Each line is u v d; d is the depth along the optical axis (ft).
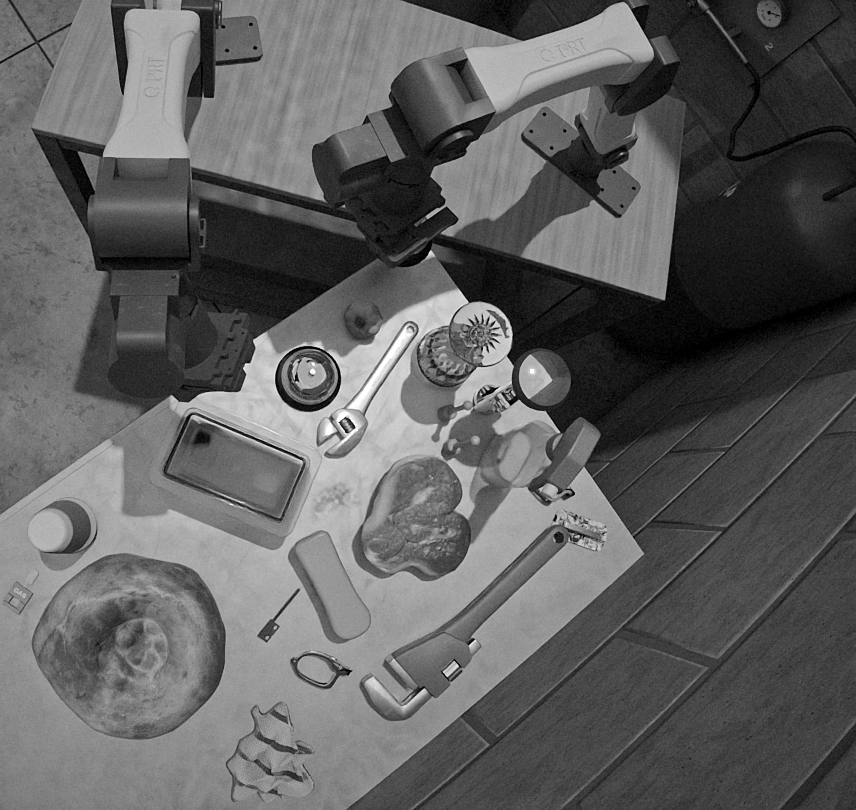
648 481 4.277
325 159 2.165
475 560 3.203
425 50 3.571
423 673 2.987
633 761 2.101
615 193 3.697
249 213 5.220
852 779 1.494
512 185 3.592
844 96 4.534
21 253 5.558
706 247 5.003
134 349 1.699
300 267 5.265
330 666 2.993
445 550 3.038
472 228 3.509
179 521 2.918
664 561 3.198
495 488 3.266
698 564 2.960
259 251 5.205
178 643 2.742
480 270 5.608
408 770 2.932
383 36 3.524
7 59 5.707
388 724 3.020
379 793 2.897
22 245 5.567
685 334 5.818
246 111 3.304
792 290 4.560
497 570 3.222
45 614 2.653
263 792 2.743
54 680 2.606
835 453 2.997
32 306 5.535
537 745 2.515
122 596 2.685
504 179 3.585
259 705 2.902
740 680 2.117
